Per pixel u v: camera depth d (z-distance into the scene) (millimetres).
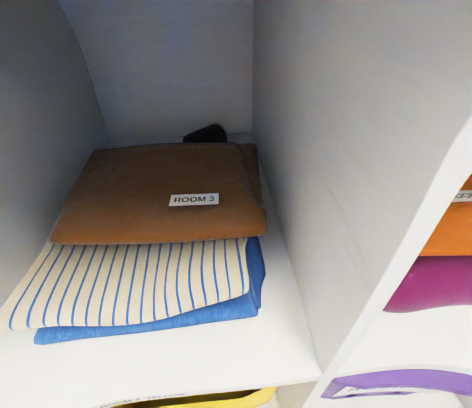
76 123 502
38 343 265
